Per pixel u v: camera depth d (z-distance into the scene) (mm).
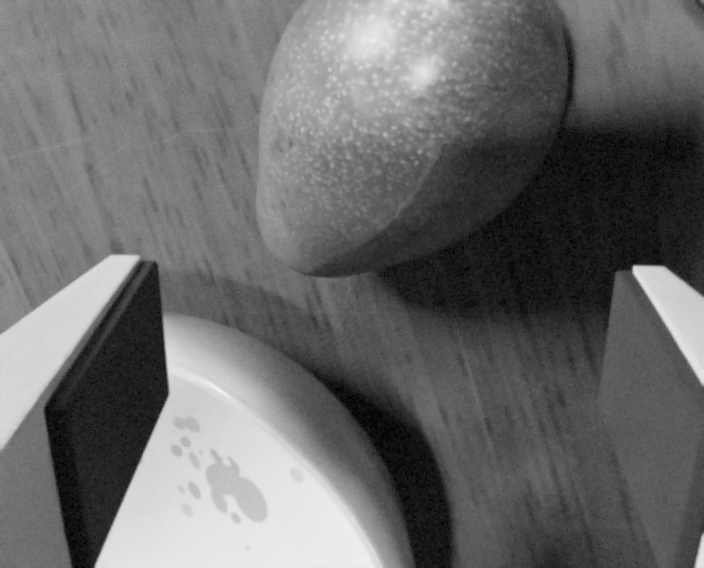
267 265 247
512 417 238
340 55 157
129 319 89
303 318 249
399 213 168
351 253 187
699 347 79
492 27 151
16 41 247
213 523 280
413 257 189
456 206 167
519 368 232
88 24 237
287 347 255
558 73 162
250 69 226
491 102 154
